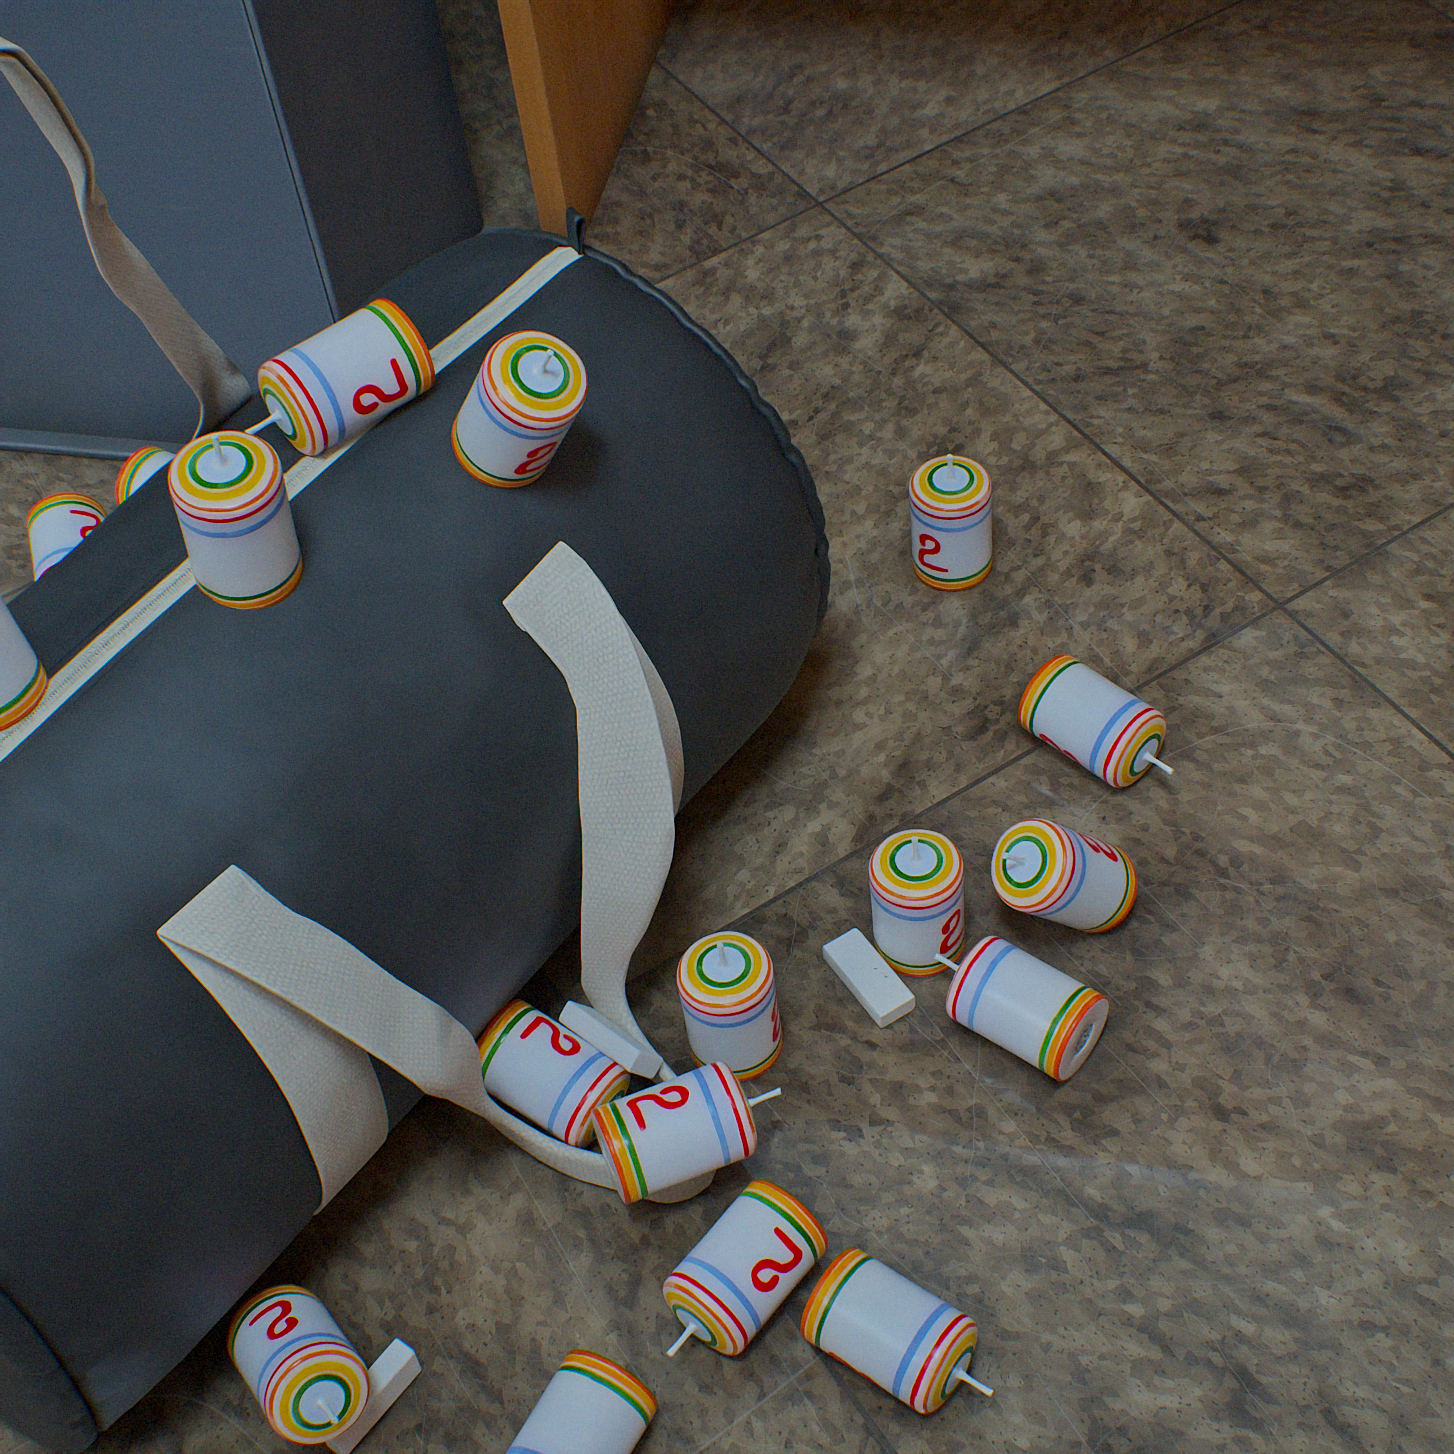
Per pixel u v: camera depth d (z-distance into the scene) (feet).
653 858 3.114
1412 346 4.161
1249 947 3.391
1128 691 3.713
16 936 2.640
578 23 4.360
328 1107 2.894
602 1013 3.320
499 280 3.246
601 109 4.562
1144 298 4.301
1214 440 4.053
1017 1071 3.292
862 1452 2.961
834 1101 3.286
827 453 4.112
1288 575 3.841
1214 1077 3.260
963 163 4.596
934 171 4.588
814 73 4.825
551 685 3.015
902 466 4.076
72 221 3.873
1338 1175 3.150
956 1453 2.950
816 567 3.420
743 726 3.420
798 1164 3.228
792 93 4.788
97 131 3.712
